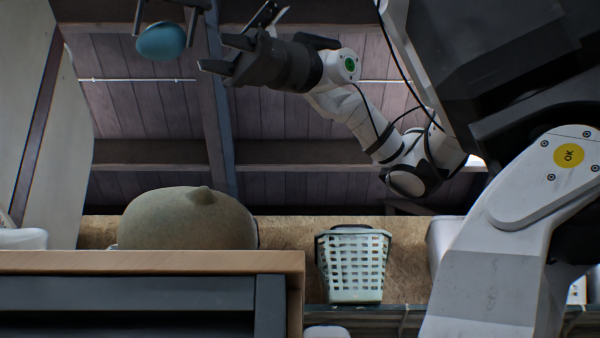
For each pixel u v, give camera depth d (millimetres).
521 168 728
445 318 723
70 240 1939
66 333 824
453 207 5072
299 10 3373
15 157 1552
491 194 728
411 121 4255
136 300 816
